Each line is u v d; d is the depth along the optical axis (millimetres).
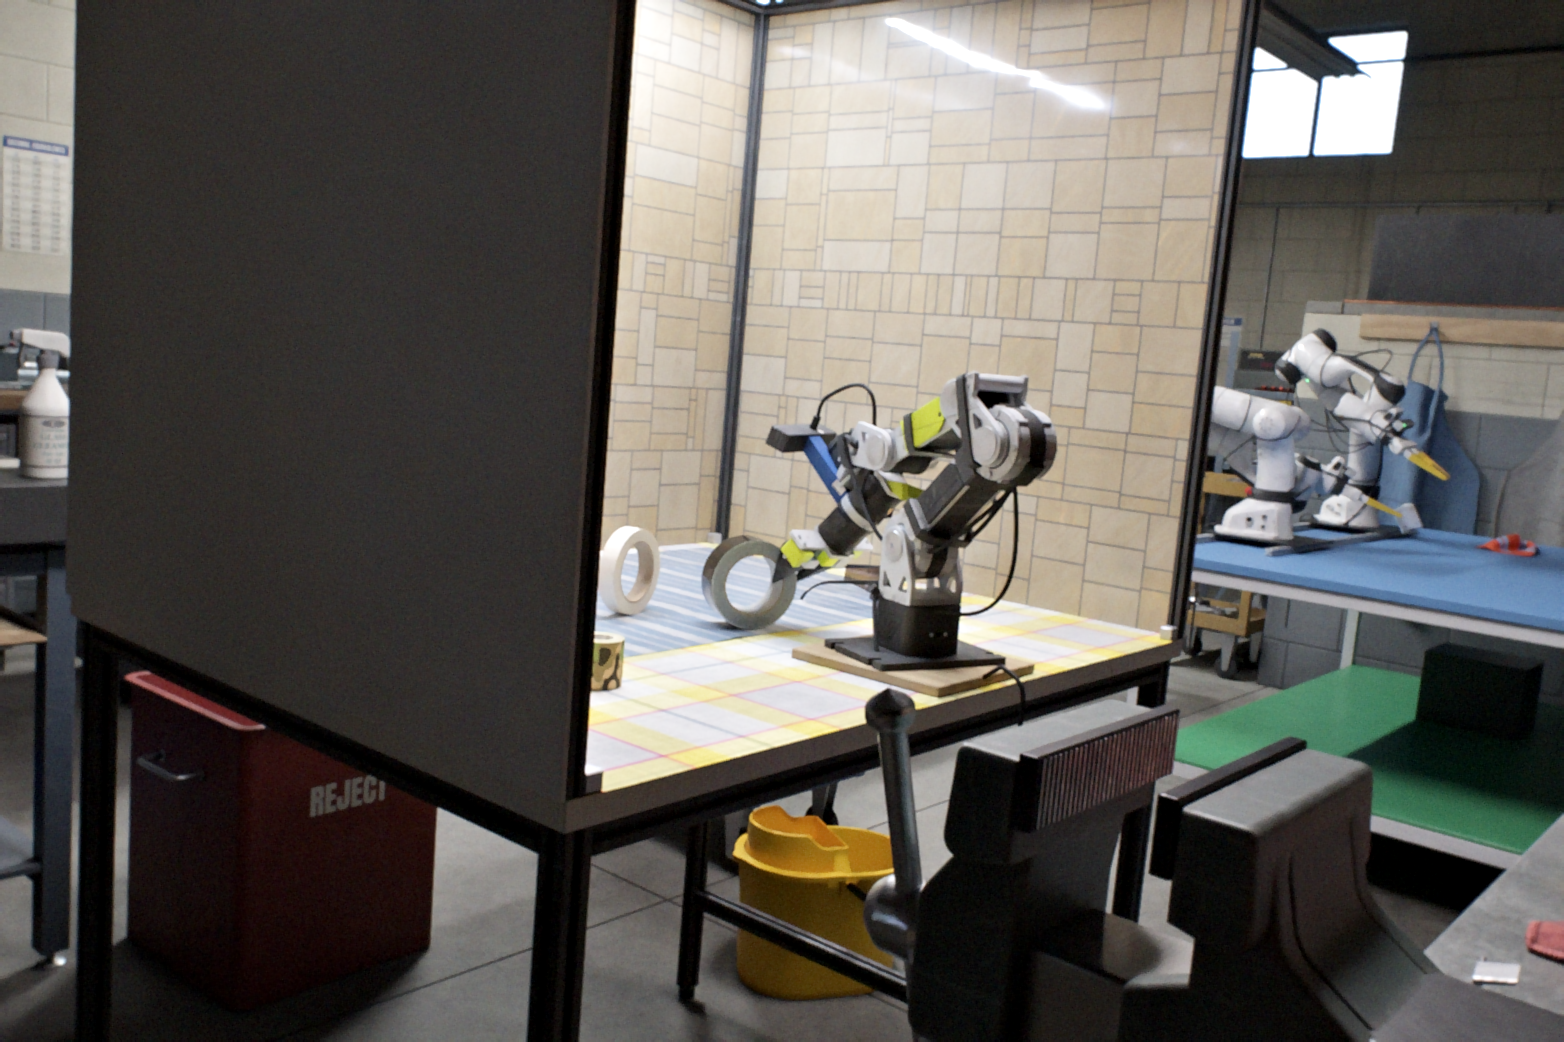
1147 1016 485
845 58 2240
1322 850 488
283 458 1256
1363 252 8339
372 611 1171
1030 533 2051
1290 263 8636
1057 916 553
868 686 1465
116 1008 2322
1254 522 3941
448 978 2532
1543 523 4926
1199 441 1851
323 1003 2398
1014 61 2035
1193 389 1874
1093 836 562
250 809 2294
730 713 1309
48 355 2337
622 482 2257
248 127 1273
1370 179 8295
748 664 1521
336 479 1199
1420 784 3549
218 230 1318
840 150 2255
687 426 2358
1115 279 1943
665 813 1138
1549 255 5059
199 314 1349
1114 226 1941
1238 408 3984
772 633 1700
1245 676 5815
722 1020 2456
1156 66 1889
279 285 1248
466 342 1069
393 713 1157
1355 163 8349
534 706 1033
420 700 1130
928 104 2138
